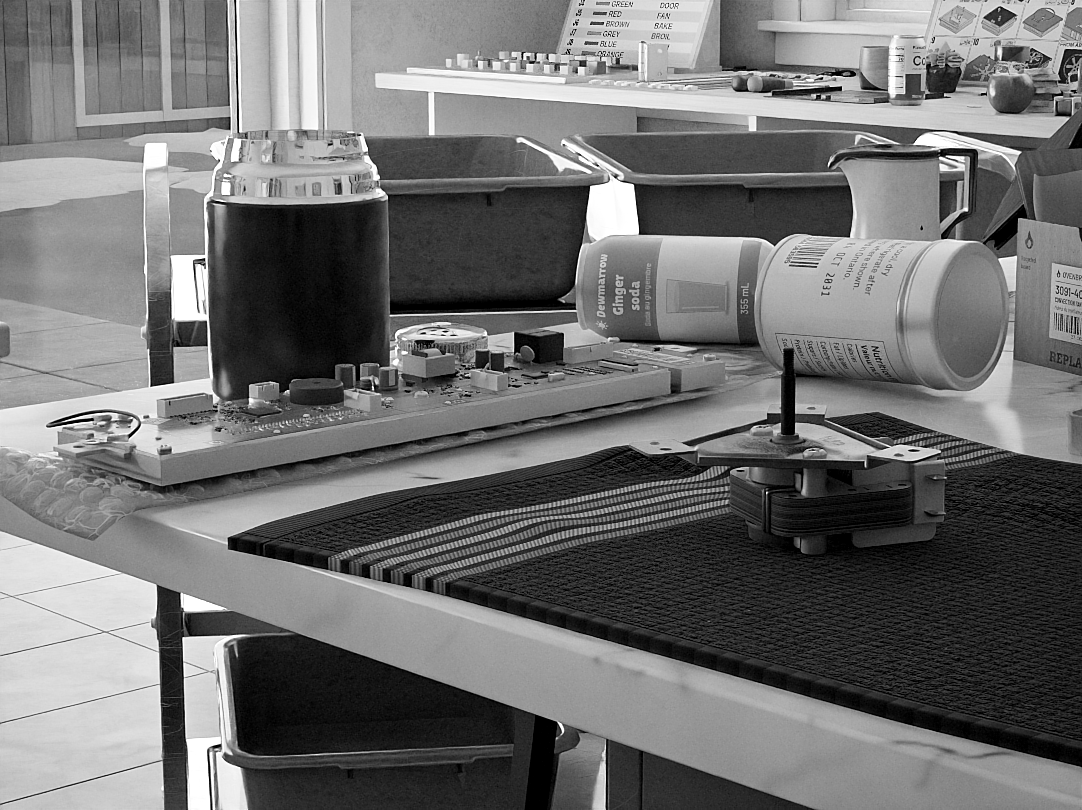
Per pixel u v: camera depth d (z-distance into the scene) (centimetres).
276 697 303.9
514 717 297.7
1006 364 145.2
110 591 440.3
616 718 87.6
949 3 477.8
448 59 531.1
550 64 513.8
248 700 302.0
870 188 167.3
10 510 117.4
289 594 101.4
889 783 78.5
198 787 287.9
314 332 130.4
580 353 133.4
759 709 82.3
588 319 151.9
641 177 254.9
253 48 533.5
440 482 114.8
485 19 560.5
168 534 107.5
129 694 381.3
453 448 122.2
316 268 129.8
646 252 150.5
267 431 115.5
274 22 534.0
